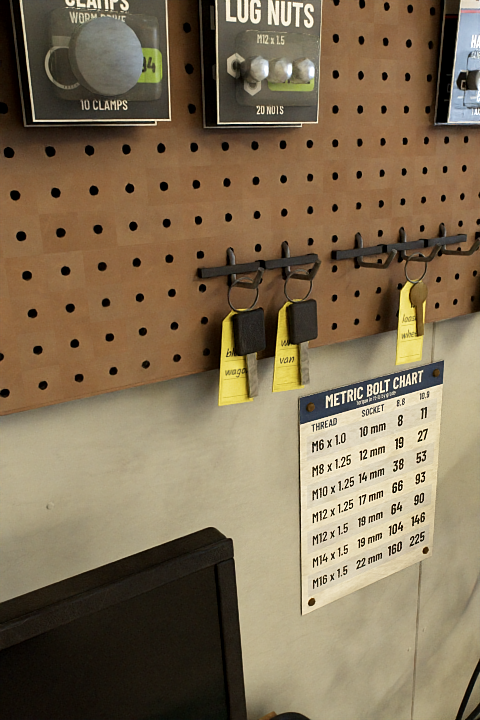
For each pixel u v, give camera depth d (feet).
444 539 2.488
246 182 1.557
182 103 1.425
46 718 1.113
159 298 1.515
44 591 1.116
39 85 1.148
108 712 1.179
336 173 1.693
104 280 1.435
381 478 2.200
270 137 1.560
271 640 2.130
